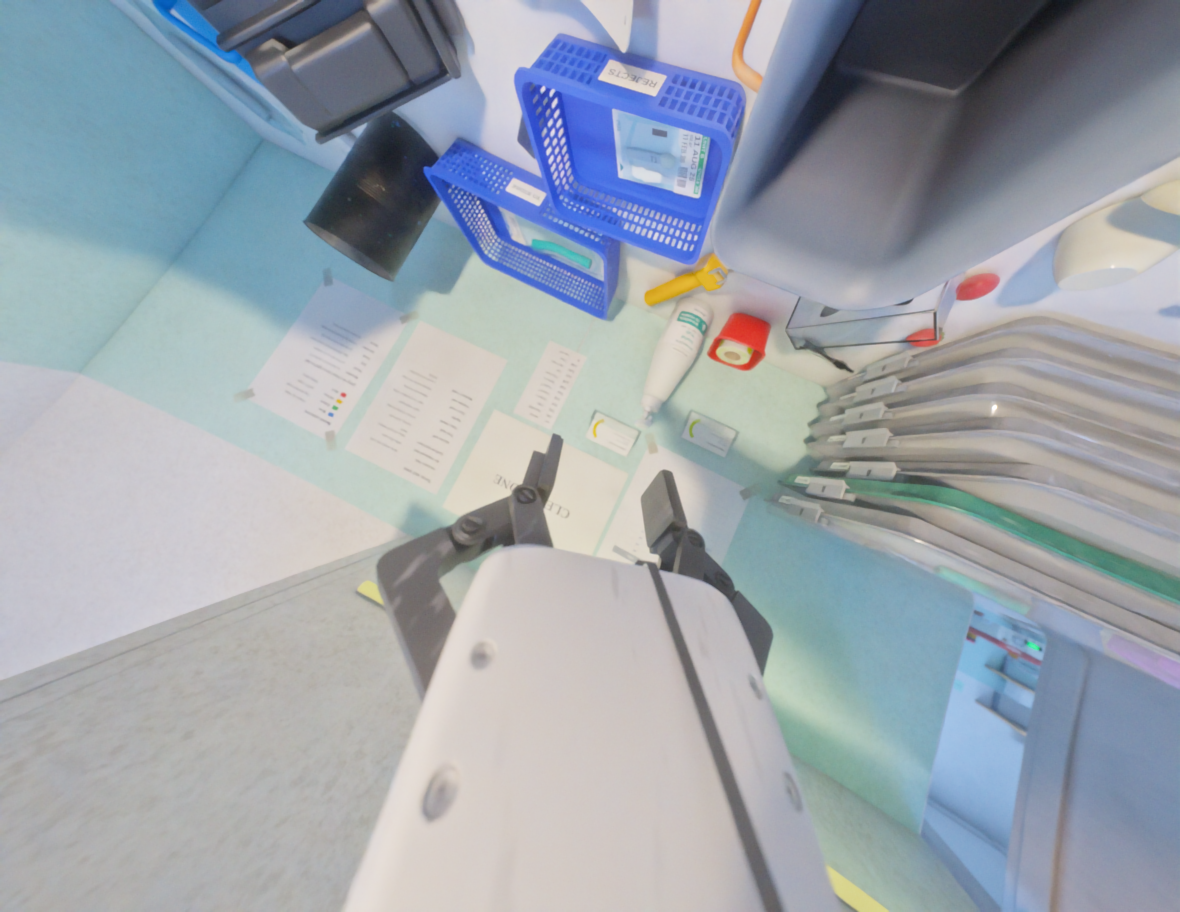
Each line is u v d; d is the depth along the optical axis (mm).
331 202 367
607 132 283
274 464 534
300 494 531
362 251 385
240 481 539
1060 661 1133
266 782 194
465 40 274
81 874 156
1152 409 271
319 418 542
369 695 256
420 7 244
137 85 515
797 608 470
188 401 557
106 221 533
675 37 209
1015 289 260
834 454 455
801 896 57
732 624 97
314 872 174
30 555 534
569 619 75
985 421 256
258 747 205
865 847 362
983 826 2293
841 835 359
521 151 350
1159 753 963
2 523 543
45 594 524
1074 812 1032
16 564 532
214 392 557
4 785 170
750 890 54
